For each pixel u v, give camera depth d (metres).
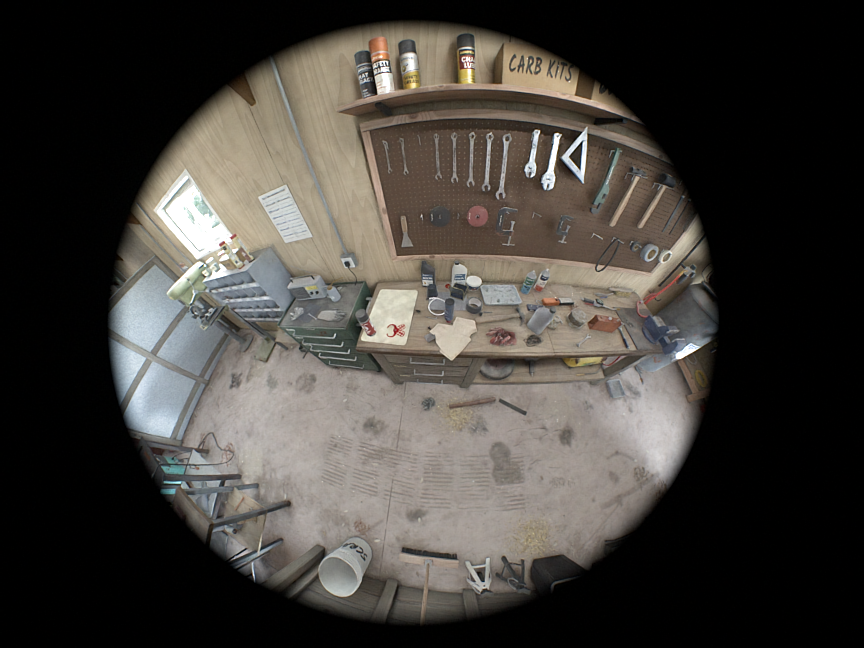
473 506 1.022
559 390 1.460
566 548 0.639
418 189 0.769
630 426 1.051
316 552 0.772
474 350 0.928
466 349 0.938
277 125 0.499
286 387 1.847
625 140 0.336
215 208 0.823
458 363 1.133
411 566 0.768
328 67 0.331
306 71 0.330
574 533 0.694
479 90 0.320
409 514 1.039
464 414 1.500
